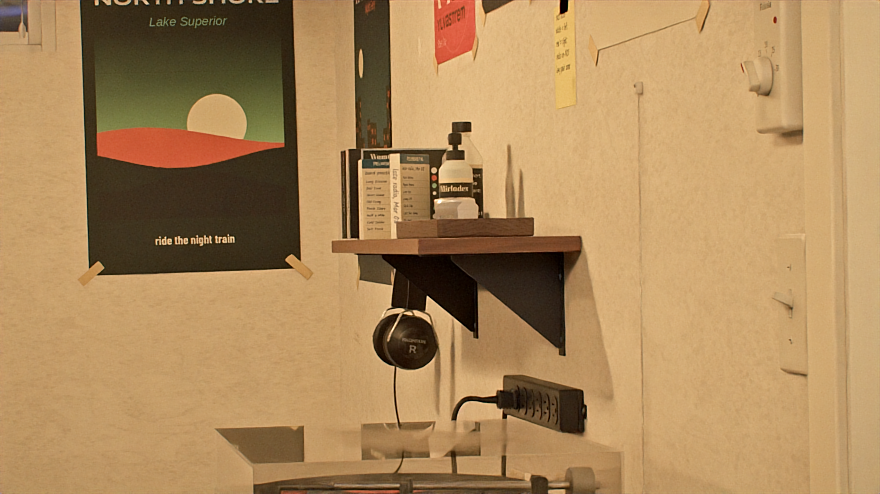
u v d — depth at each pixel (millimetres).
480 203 2986
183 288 4546
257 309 4572
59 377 4502
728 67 2075
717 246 2117
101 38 4520
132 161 4529
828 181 1794
